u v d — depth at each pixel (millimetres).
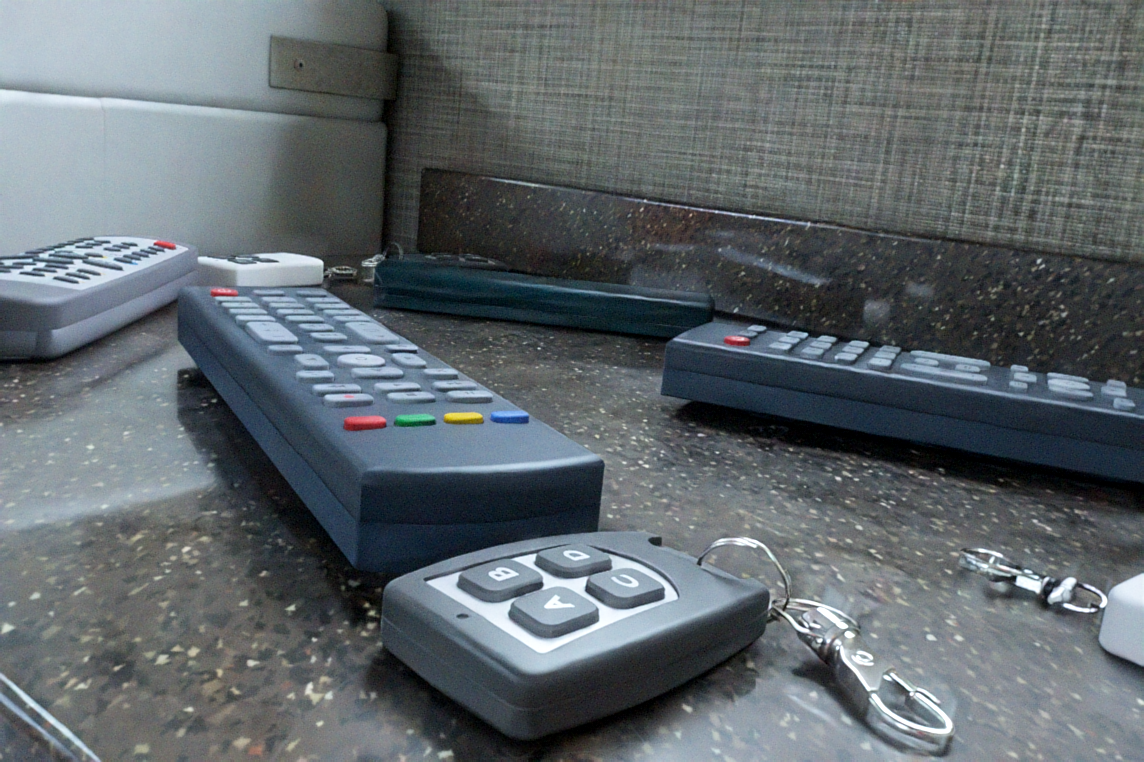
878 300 515
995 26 487
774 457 312
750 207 576
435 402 240
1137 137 456
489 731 156
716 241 568
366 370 258
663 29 598
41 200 570
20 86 551
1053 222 481
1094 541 266
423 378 262
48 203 573
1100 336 455
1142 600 198
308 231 704
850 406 331
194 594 191
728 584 188
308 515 233
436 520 195
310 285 535
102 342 373
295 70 668
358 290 536
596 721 162
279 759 145
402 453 202
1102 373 456
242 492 243
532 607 165
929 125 511
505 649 156
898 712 173
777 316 550
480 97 690
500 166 686
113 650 169
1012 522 274
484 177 668
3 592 184
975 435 318
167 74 608
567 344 450
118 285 385
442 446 208
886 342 515
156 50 600
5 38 539
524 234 652
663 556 196
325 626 183
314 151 694
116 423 284
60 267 381
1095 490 310
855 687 173
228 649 173
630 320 483
